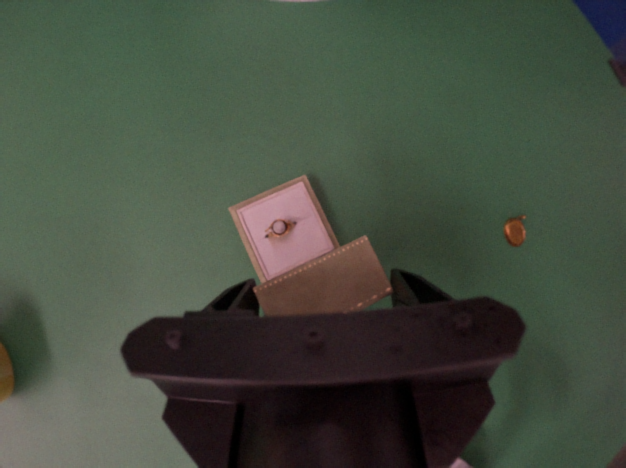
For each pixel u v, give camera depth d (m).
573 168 0.265
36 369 0.179
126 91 0.228
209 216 0.218
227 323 0.077
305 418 0.067
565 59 0.304
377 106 0.247
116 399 0.186
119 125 0.222
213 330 0.075
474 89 0.264
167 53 0.238
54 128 0.216
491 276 0.232
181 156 0.223
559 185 0.258
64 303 0.194
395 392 0.080
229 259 0.214
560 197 0.255
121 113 0.224
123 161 0.218
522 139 0.261
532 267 0.238
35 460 0.159
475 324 0.067
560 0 0.349
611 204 0.267
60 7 0.241
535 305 0.232
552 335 0.230
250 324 0.076
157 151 0.222
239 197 0.222
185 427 0.079
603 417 0.221
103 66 0.231
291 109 0.238
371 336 0.069
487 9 0.297
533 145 0.262
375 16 0.268
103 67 0.230
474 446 0.206
